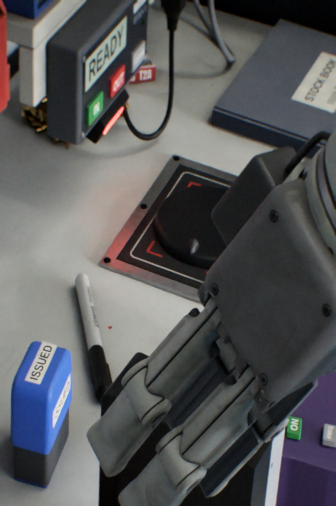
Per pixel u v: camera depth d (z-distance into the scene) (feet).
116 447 1.844
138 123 4.121
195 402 1.983
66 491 2.879
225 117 4.110
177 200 3.728
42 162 3.901
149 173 3.902
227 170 3.951
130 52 3.654
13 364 3.190
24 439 2.809
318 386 2.972
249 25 4.715
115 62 3.553
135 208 3.753
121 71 3.591
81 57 3.303
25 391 2.757
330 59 4.437
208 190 3.781
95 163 3.920
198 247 3.556
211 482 1.988
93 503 2.858
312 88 4.269
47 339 3.273
